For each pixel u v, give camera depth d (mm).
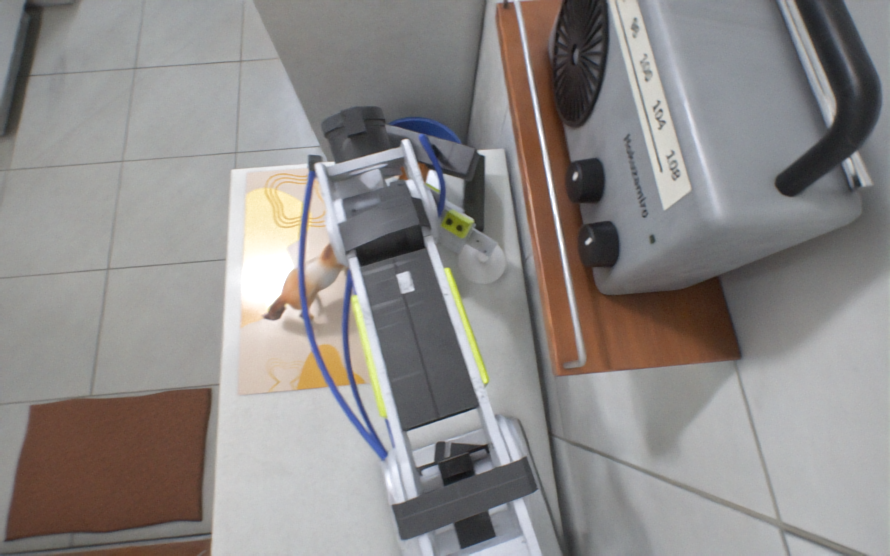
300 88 1136
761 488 251
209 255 1551
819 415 208
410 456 262
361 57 1050
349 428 682
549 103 304
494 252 690
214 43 1822
